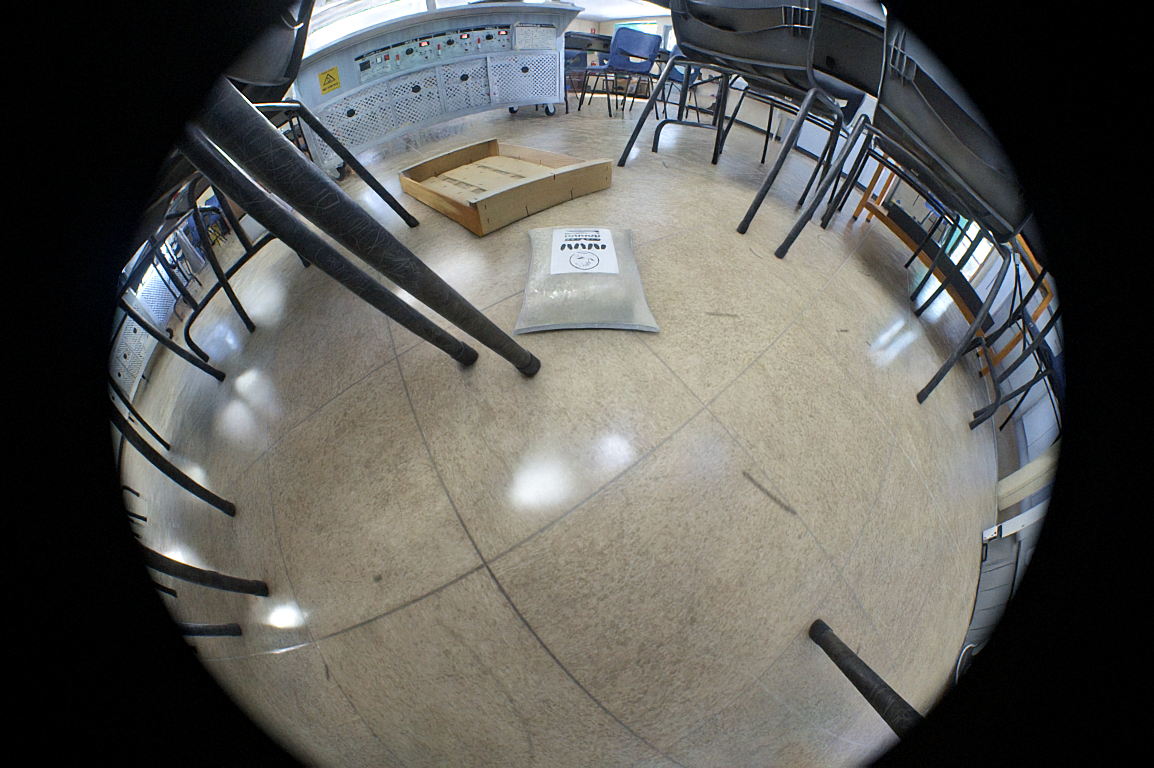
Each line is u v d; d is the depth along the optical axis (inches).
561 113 65.04
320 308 15.67
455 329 14.45
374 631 6.39
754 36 8.72
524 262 17.63
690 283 17.16
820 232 26.46
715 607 7.95
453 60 31.48
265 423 10.47
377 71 23.65
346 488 9.55
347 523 8.73
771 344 14.82
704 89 128.15
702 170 32.80
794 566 8.50
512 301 15.62
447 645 6.77
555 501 10.21
